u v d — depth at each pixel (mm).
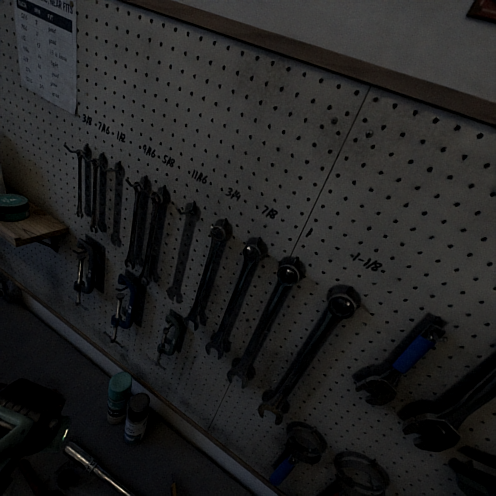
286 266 433
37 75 559
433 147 315
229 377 587
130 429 763
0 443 291
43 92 567
